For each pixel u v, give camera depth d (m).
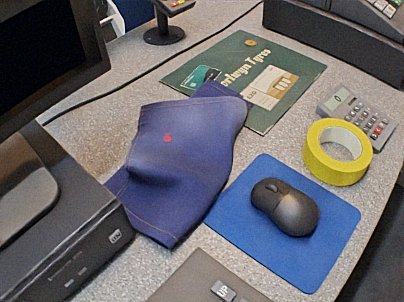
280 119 0.597
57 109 0.633
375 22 0.628
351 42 0.681
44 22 0.300
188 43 0.781
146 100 0.639
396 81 0.652
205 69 0.696
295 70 0.696
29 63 0.311
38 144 0.445
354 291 1.244
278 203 0.437
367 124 0.564
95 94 0.659
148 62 0.729
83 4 0.327
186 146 0.547
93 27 0.354
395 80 0.653
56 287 0.346
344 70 0.709
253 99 0.627
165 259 0.424
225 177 0.497
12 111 0.321
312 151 0.495
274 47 0.760
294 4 0.723
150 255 0.428
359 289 1.248
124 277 0.406
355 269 1.316
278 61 0.719
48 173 0.394
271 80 0.669
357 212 0.457
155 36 0.799
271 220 0.457
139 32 0.832
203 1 0.963
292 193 0.441
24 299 0.304
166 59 0.723
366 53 0.669
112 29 1.269
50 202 0.366
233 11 0.909
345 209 0.462
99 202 0.380
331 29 0.698
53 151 0.435
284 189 0.448
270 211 0.440
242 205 0.475
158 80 0.682
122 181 0.487
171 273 0.411
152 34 0.808
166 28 0.789
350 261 0.409
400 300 1.178
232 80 0.670
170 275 0.409
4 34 0.270
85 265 0.377
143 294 0.390
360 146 0.504
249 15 0.890
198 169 0.495
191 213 0.444
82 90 0.670
